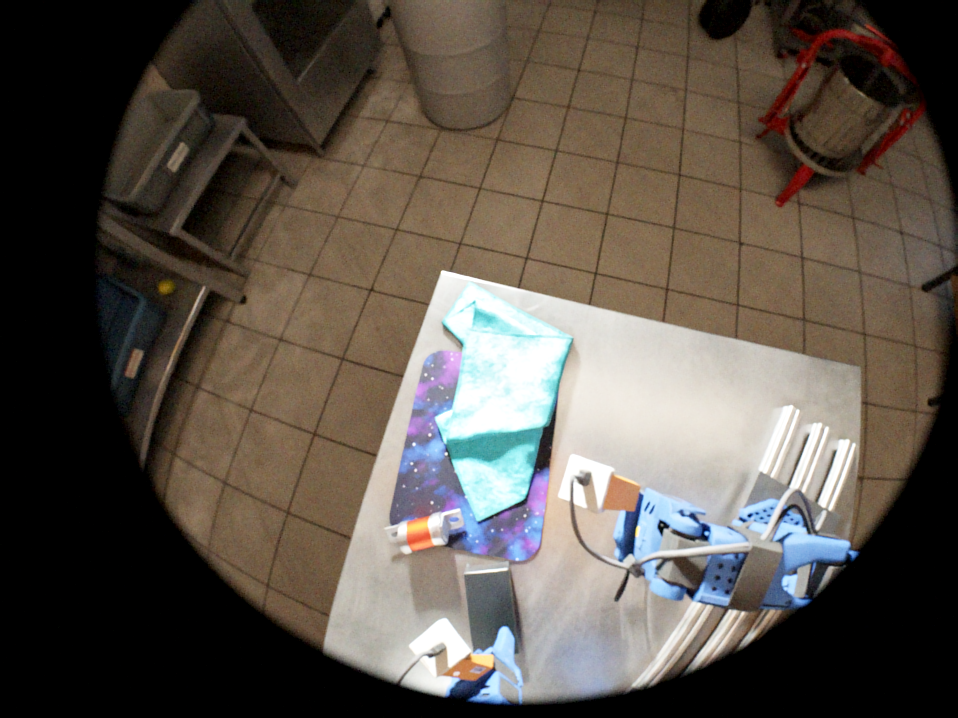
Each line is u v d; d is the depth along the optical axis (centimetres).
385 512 47.8
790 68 207.1
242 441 132.5
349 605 43.0
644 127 187.6
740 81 201.4
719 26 206.4
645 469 49.6
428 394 53.5
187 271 122.3
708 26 216.8
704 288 154.4
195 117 123.1
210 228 169.1
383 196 173.6
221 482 126.3
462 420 51.0
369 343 147.3
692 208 169.1
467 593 42.0
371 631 41.7
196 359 144.6
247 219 170.4
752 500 45.3
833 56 195.6
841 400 52.1
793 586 27.8
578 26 219.6
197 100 120.2
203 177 124.5
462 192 173.8
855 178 176.0
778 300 151.9
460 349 56.2
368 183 176.6
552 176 176.6
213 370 142.9
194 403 137.6
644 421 52.0
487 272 158.3
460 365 55.0
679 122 188.9
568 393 53.6
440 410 52.6
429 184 175.7
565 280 156.5
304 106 151.0
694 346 55.9
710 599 21.5
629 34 216.5
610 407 52.8
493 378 53.3
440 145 184.6
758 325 148.0
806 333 146.2
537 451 49.7
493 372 53.4
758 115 191.4
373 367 143.9
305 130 158.7
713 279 155.8
